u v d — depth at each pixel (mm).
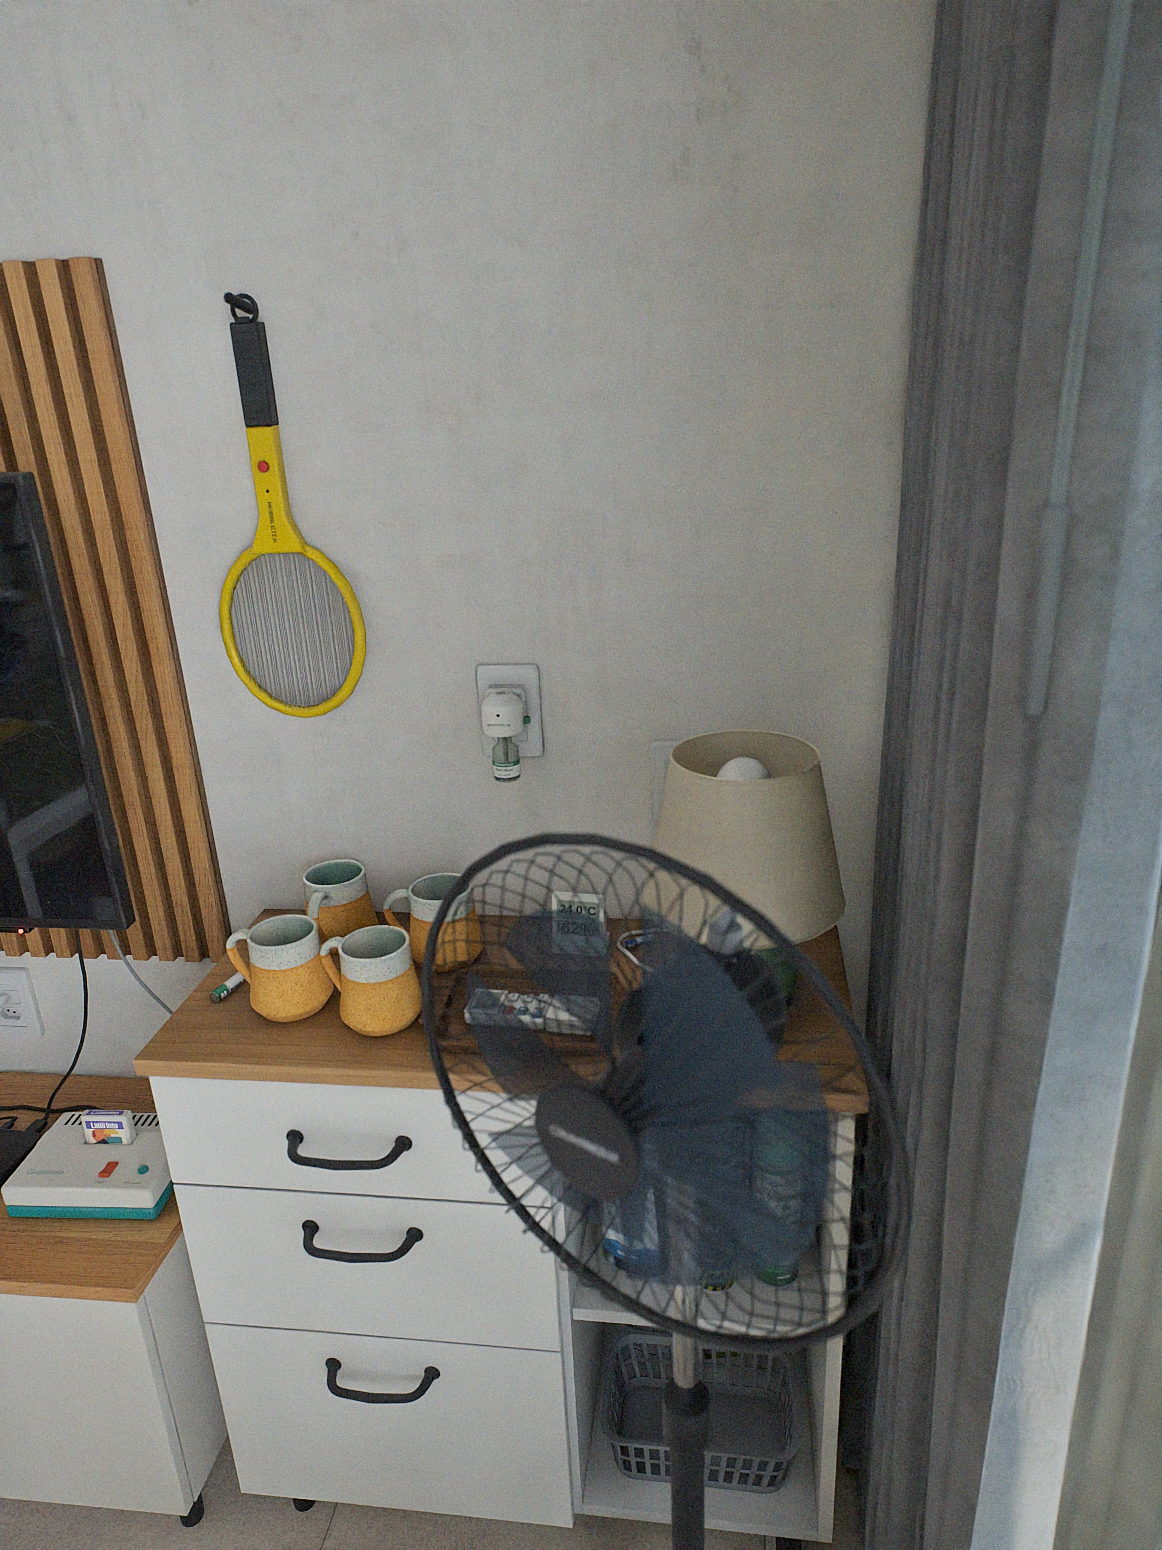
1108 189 653
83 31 1130
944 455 903
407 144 1126
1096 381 689
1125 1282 701
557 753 1359
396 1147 1165
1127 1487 728
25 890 1332
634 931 1387
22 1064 1678
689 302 1144
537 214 1133
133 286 1218
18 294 1213
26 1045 1662
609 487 1227
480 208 1139
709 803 1058
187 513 1308
